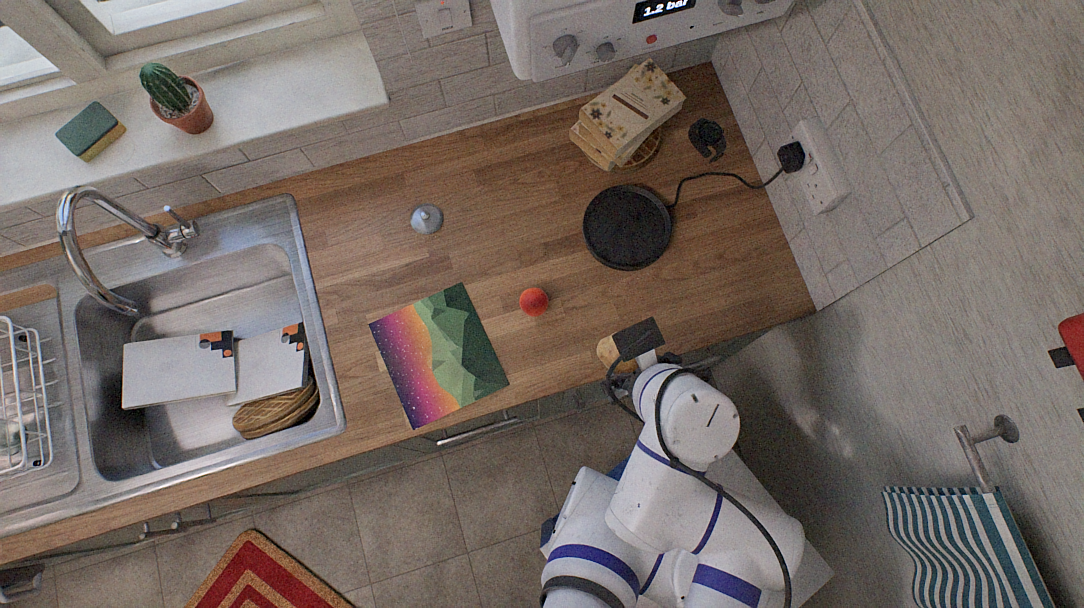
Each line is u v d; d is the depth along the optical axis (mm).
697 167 1451
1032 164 771
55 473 1292
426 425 1312
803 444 1666
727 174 1439
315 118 1266
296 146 1354
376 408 1320
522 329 1360
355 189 1437
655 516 895
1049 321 813
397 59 1195
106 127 1225
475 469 2173
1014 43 748
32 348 1353
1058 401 836
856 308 1237
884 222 1062
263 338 1473
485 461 2179
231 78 1287
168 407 1488
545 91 1441
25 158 1245
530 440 2196
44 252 1400
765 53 1271
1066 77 699
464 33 1184
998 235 852
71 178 1235
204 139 1255
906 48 915
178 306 1542
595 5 794
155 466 1455
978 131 835
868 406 1298
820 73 1114
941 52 856
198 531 2124
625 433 2202
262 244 1405
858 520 1487
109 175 1237
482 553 2108
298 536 2121
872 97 1001
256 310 1544
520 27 807
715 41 1457
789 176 1319
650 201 1414
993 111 803
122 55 1229
